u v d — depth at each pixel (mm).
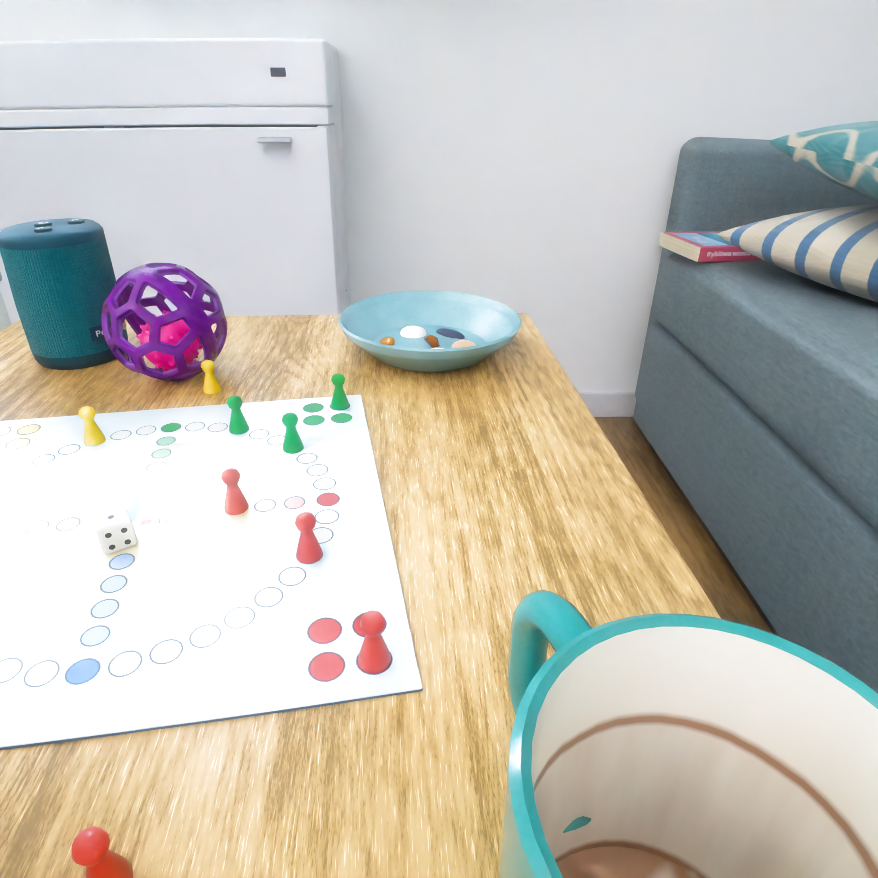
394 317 569
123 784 196
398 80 1051
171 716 217
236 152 908
